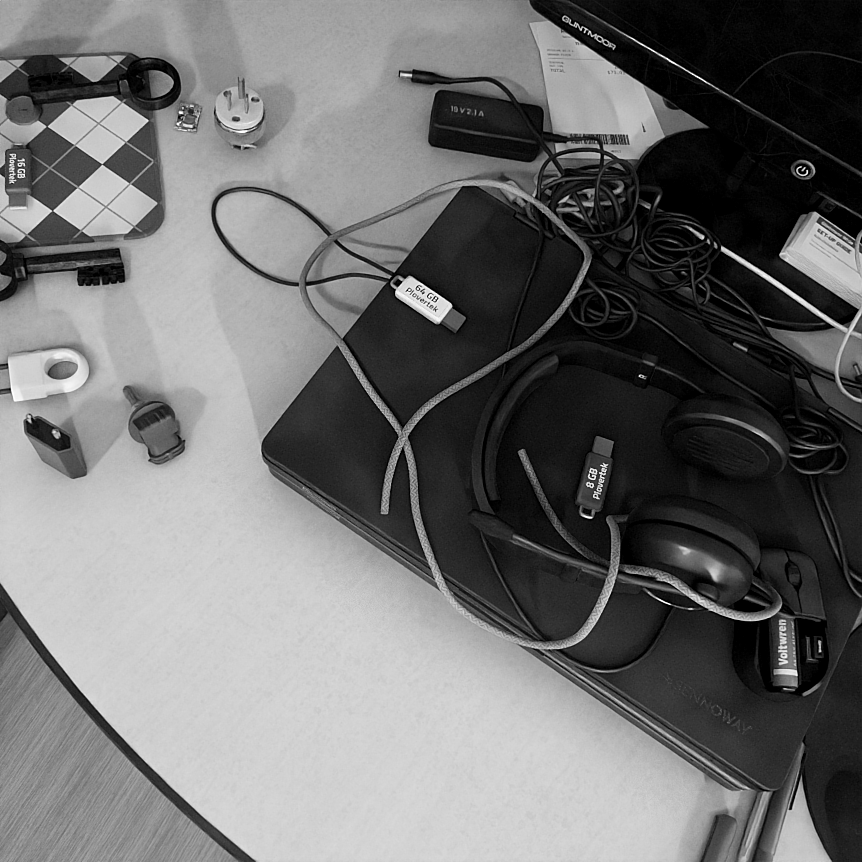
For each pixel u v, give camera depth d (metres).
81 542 0.636
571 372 0.674
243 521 0.656
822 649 0.599
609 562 0.592
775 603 0.570
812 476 0.658
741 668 0.604
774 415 0.683
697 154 0.805
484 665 0.643
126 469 0.658
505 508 0.631
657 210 0.776
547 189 0.757
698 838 0.621
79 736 1.287
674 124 0.831
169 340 0.696
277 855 0.585
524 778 0.620
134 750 0.595
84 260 0.696
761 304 0.762
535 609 0.610
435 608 0.652
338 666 0.630
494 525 0.565
